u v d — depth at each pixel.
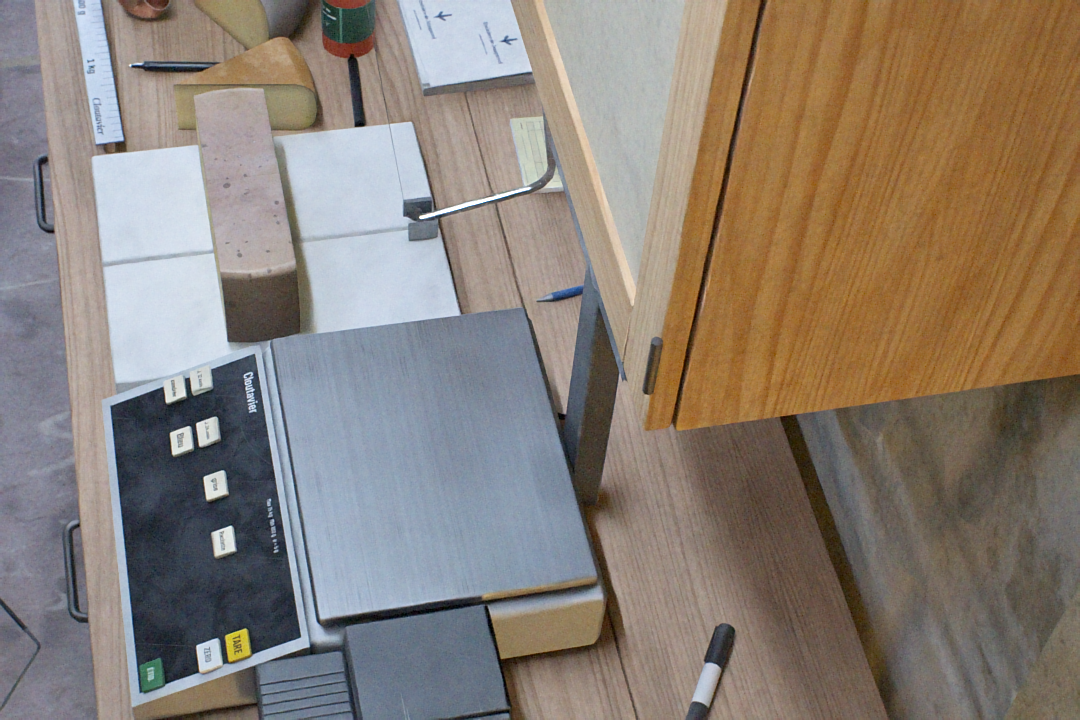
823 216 1.060
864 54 0.963
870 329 1.158
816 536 1.760
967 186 1.067
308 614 1.572
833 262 1.096
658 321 1.123
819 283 1.109
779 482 1.794
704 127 0.984
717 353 1.143
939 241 1.102
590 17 1.217
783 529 1.762
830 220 1.065
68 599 1.807
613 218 1.226
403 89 2.085
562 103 1.304
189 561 1.628
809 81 0.970
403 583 1.568
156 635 1.596
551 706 1.635
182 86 1.976
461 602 1.566
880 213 1.069
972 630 1.541
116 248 1.880
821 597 1.719
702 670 1.656
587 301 1.535
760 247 1.070
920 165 1.043
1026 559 1.417
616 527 1.752
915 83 0.989
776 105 0.979
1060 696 1.360
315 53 2.111
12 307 2.956
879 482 1.697
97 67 2.041
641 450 1.807
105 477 1.750
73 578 1.821
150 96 2.054
